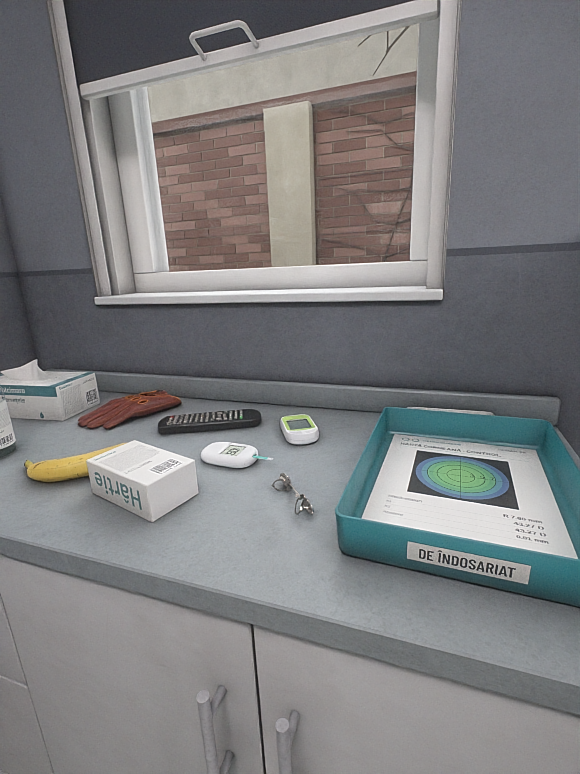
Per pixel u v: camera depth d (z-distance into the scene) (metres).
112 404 0.828
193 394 0.932
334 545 0.421
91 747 0.539
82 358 1.047
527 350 0.697
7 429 0.664
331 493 0.518
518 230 0.653
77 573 0.432
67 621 0.473
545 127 0.605
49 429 0.782
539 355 0.693
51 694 0.535
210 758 0.389
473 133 0.637
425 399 0.756
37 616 0.493
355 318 0.781
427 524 0.441
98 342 1.014
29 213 0.974
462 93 0.628
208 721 0.377
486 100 0.620
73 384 0.850
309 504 0.473
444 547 0.358
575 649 0.298
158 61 0.797
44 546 0.440
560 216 0.629
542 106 0.600
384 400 0.783
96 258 0.962
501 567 0.343
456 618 0.329
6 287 1.015
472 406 0.731
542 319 0.676
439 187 0.685
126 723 0.492
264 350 0.865
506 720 0.308
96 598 0.441
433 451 0.612
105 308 0.977
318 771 0.397
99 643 0.464
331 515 0.472
